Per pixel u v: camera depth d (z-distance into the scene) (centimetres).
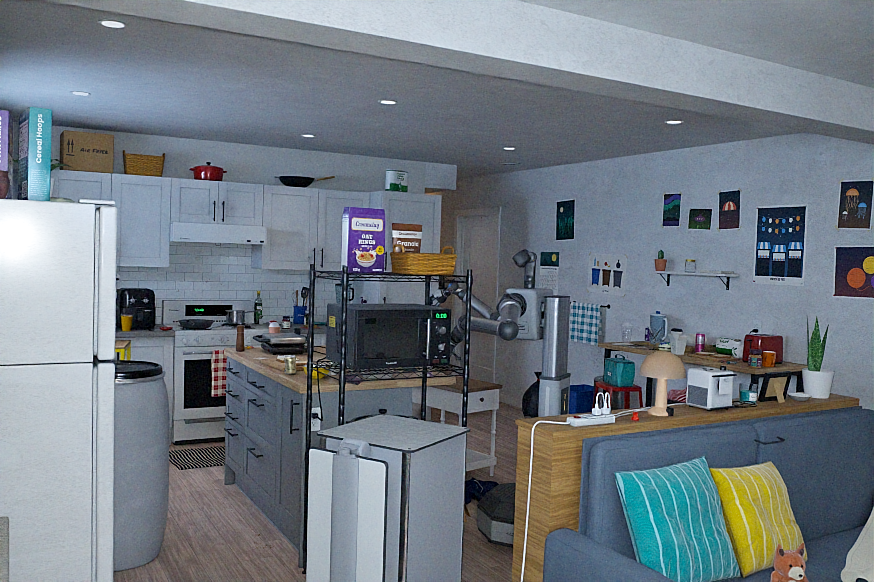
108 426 233.9
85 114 543.1
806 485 325.8
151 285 639.8
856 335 484.9
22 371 221.5
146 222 605.5
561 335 409.4
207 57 372.0
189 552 389.5
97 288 231.6
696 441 292.1
